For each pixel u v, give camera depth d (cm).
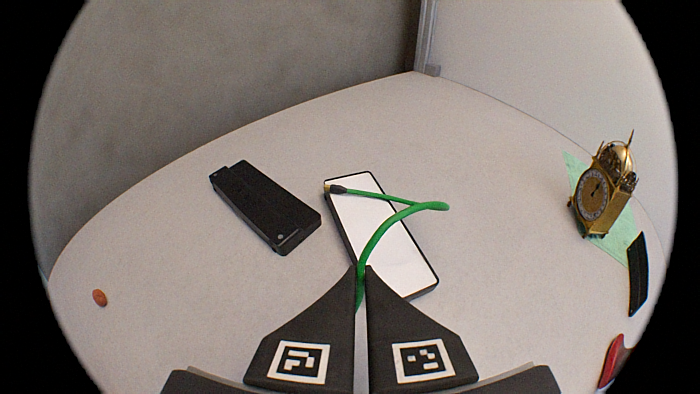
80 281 12.5
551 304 16.5
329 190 24.5
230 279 19.0
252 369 5.6
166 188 27.1
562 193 29.3
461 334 15.9
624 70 19.7
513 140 40.4
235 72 41.3
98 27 11.3
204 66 35.6
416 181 29.9
